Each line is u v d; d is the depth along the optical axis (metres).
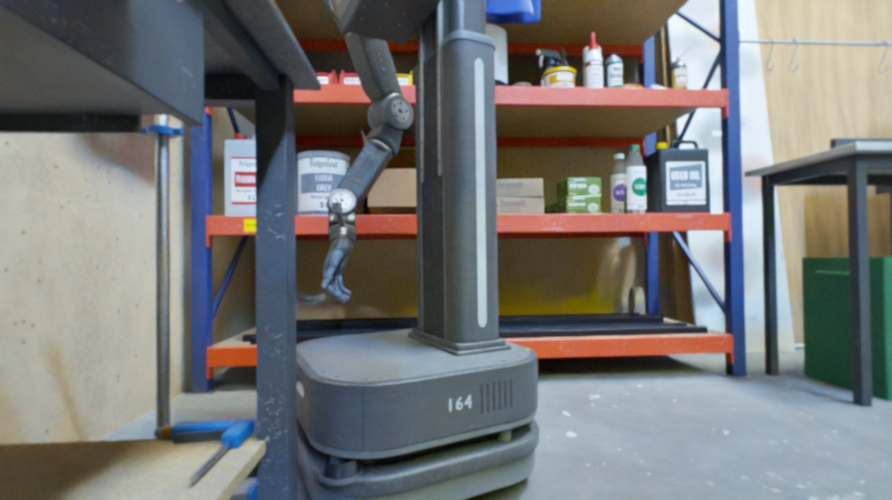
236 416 1.217
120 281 1.146
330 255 0.971
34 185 0.893
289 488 0.632
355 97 1.465
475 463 0.725
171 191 1.387
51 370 0.929
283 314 0.632
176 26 0.335
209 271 1.445
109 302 1.105
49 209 0.928
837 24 2.191
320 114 1.719
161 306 0.763
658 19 1.891
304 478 0.784
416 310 2.125
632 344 1.513
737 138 1.548
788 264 2.080
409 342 0.968
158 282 0.763
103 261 1.085
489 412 0.742
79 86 0.306
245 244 1.972
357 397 0.656
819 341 1.487
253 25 0.504
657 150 1.616
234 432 0.605
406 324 1.650
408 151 1.852
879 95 2.176
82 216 1.019
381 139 1.102
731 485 0.825
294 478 0.658
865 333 1.233
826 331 1.461
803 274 1.546
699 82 2.062
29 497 0.483
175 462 0.563
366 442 0.655
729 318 1.550
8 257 0.835
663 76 2.118
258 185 0.632
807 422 1.126
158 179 0.765
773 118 2.131
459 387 0.716
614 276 2.190
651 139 2.109
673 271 2.052
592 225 1.510
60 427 0.950
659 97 1.532
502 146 2.081
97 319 1.063
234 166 1.487
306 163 1.512
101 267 1.078
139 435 1.093
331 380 0.679
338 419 0.663
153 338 1.285
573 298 2.175
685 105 1.538
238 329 1.886
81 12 0.240
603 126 1.925
